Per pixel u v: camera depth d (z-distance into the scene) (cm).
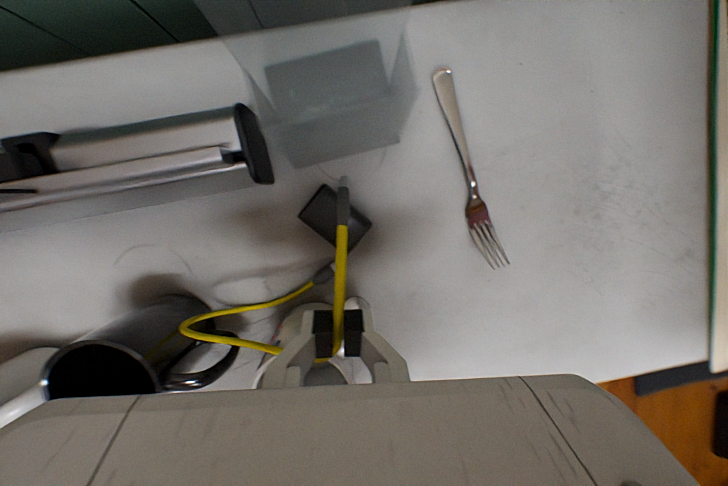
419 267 30.3
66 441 7.6
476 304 31.7
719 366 35.3
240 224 28.1
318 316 13.4
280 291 29.7
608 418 9.0
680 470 7.6
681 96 28.9
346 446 7.9
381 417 8.7
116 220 27.1
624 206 30.8
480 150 28.5
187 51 24.9
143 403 8.7
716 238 31.8
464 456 7.9
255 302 29.7
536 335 33.0
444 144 28.1
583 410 9.2
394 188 28.5
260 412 8.6
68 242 27.2
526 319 32.5
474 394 9.5
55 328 28.6
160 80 25.2
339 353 21.7
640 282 32.7
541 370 34.0
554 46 27.1
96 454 7.4
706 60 28.4
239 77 25.6
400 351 32.1
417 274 30.5
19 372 24.8
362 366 32.1
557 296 32.2
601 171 29.8
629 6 26.9
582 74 27.8
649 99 28.8
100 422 8.1
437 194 29.0
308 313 13.5
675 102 29.0
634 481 7.4
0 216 21.4
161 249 27.9
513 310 32.1
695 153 30.2
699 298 33.7
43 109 24.9
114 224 27.2
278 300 29.3
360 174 28.0
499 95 27.6
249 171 21.5
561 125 28.6
